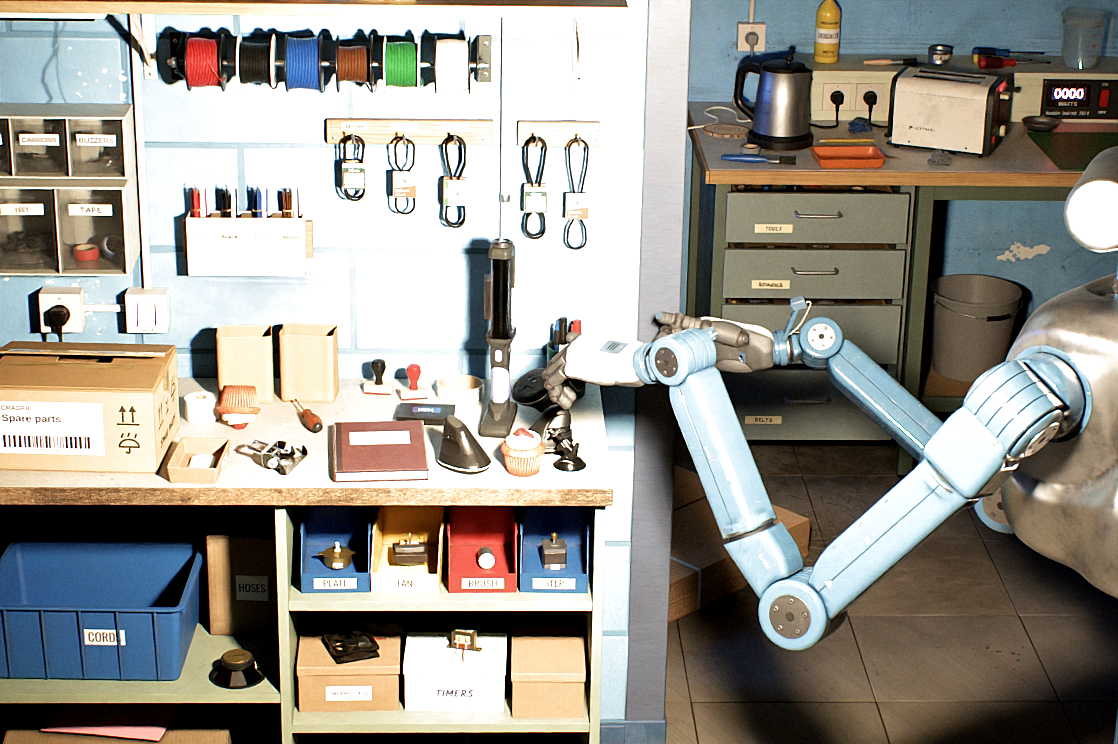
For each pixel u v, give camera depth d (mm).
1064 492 3349
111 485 3731
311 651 3997
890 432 3974
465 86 3900
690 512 5518
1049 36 6252
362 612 4335
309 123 4030
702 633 5151
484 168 4073
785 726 4768
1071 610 5293
